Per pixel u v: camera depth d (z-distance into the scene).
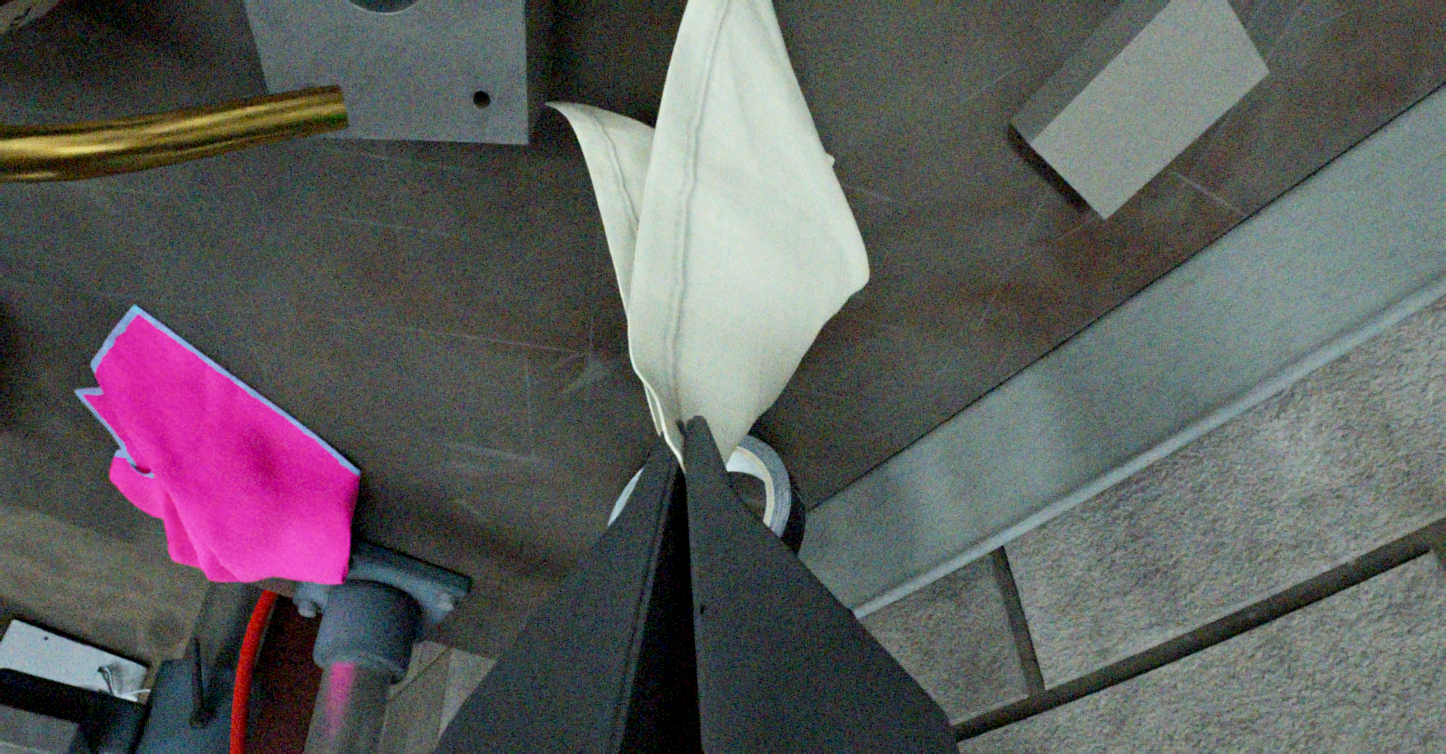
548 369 0.310
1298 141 0.217
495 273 0.264
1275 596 0.262
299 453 0.340
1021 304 0.289
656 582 0.080
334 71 0.151
